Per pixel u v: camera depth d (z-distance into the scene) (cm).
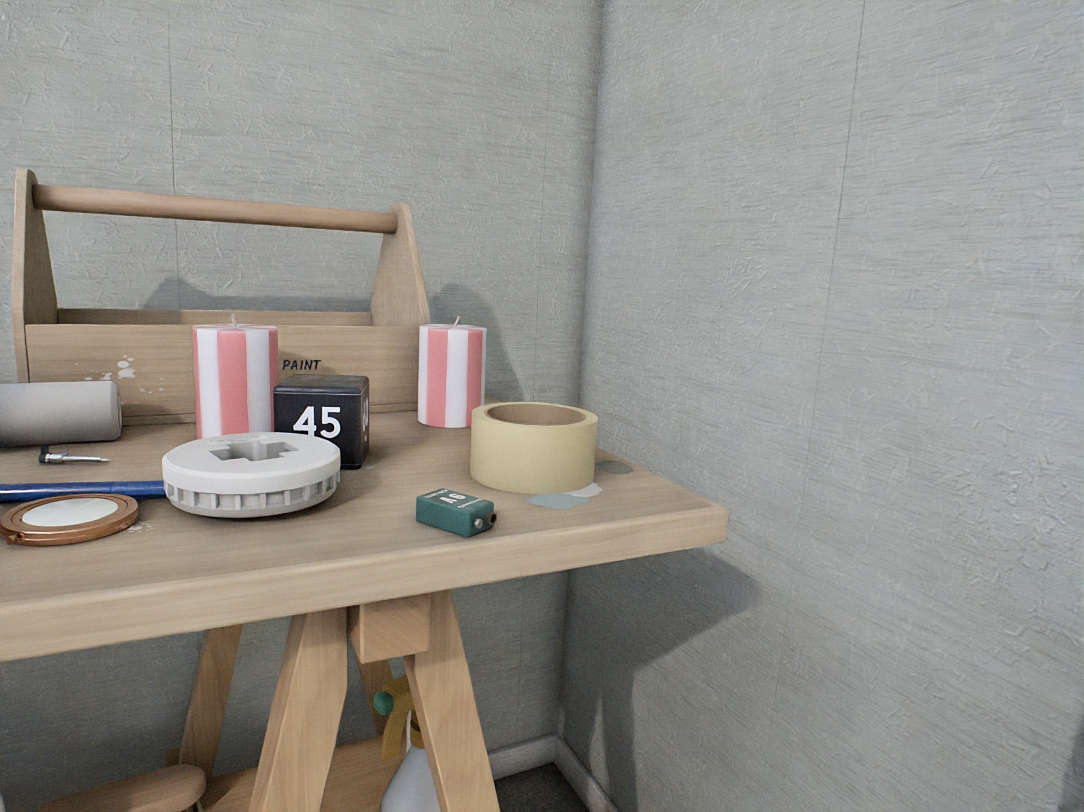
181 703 99.8
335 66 92.4
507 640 123.9
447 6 97.4
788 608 79.0
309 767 44.4
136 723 97.4
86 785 95.9
